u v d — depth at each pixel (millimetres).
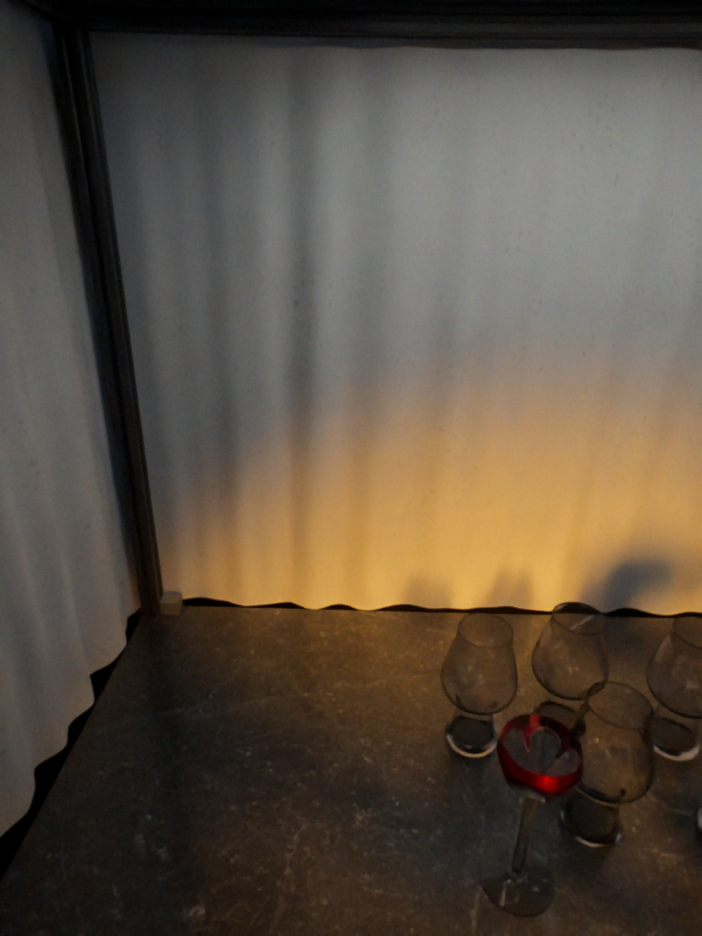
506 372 893
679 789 746
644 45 730
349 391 914
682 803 729
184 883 637
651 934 602
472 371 894
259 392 911
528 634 1003
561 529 995
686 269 830
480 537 1006
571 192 797
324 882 639
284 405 928
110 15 692
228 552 1030
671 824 705
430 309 864
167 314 874
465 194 798
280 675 910
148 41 740
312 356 883
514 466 956
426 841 681
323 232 816
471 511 985
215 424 943
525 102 753
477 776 757
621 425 935
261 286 850
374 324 866
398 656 951
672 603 1046
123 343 844
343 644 975
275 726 823
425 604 1062
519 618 1040
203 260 846
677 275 835
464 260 831
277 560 1036
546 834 691
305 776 754
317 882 639
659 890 639
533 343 876
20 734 700
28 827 1423
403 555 1031
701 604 1056
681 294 843
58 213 755
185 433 952
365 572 1026
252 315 866
